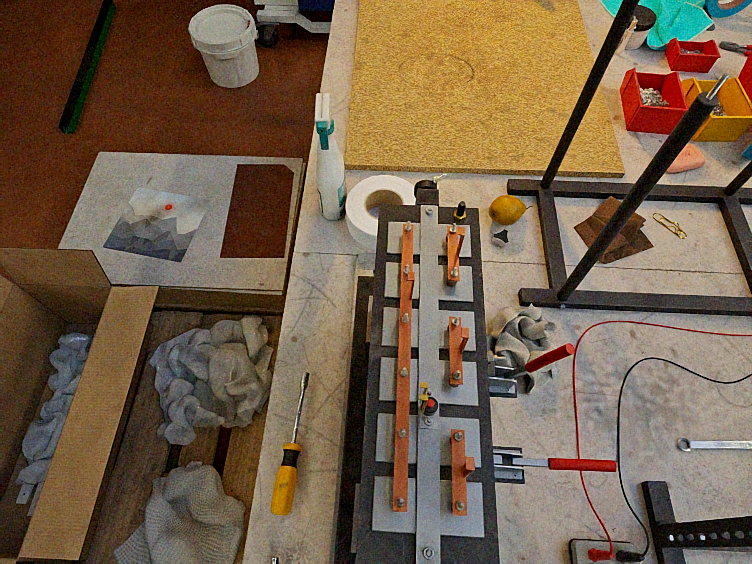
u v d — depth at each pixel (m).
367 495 0.430
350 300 0.936
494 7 1.368
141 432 1.502
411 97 1.188
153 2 2.843
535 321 0.902
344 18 1.373
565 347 0.611
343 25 1.357
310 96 2.451
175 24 2.741
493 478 0.436
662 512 0.737
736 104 1.134
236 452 1.473
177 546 1.351
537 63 1.250
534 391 0.843
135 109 2.406
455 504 0.408
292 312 0.923
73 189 2.157
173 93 2.462
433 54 1.267
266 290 1.606
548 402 0.839
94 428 1.206
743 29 1.348
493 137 1.122
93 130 2.335
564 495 0.767
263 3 2.507
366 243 0.982
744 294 0.942
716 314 0.919
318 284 0.953
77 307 1.552
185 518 1.385
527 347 0.877
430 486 0.427
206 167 1.860
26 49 2.633
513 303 0.933
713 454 0.797
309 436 0.811
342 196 0.975
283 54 2.612
